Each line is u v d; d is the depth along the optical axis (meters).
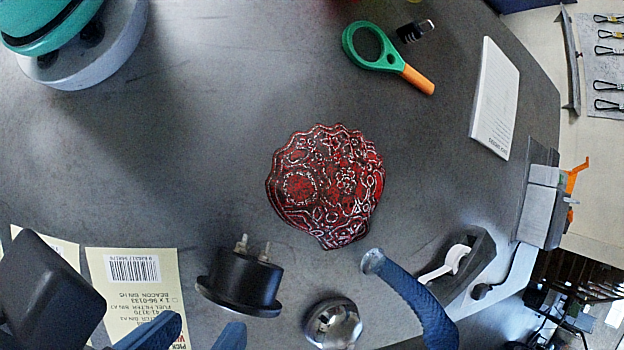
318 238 0.303
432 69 0.339
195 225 0.253
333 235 0.286
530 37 1.549
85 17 0.117
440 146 0.365
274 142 0.271
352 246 0.330
